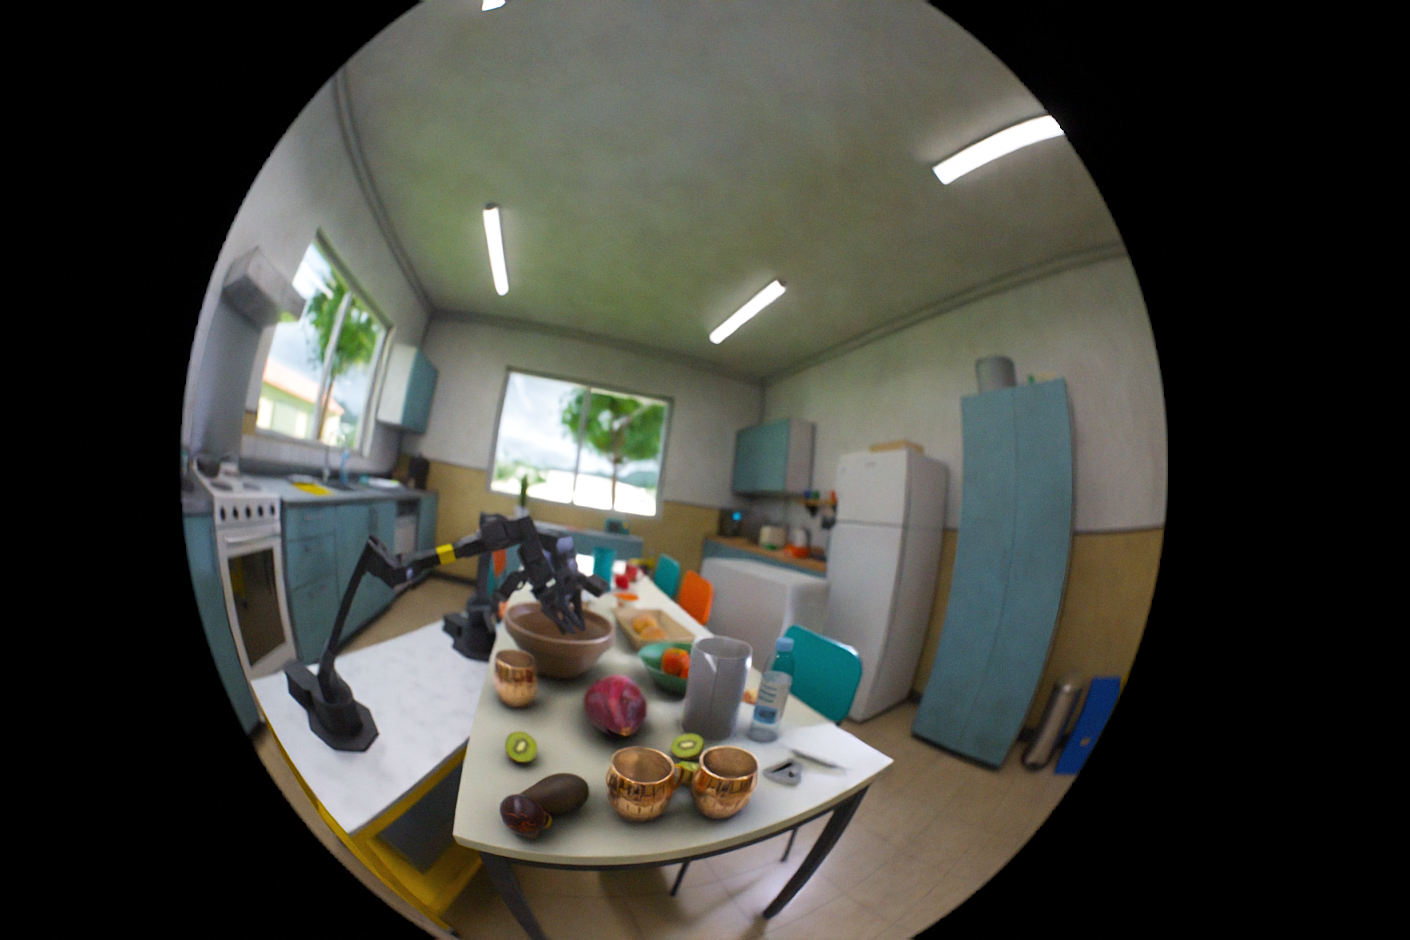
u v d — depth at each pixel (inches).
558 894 16.91
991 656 40.06
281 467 39.79
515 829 9.06
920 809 27.27
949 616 54.43
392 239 70.75
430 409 130.27
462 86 28.42
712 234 82.17
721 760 17.13
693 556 167.23
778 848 29.12
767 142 48.78
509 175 59.96
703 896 20.13
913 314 90.12
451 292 115.20
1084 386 30.56
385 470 111.14
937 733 45.09
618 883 21.69
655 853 10.64
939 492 75.07
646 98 41.33
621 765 15.92
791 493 138.62
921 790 32.55
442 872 9.28
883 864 17.98
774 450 143.91
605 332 152.32
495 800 11.58
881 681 66.14
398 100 22.20
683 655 33.95
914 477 70.53
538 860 8.62
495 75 28.99
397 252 77.75
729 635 80.90
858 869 19.27
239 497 14.54
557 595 24.05
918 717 52.34
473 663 34.27
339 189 31.55
